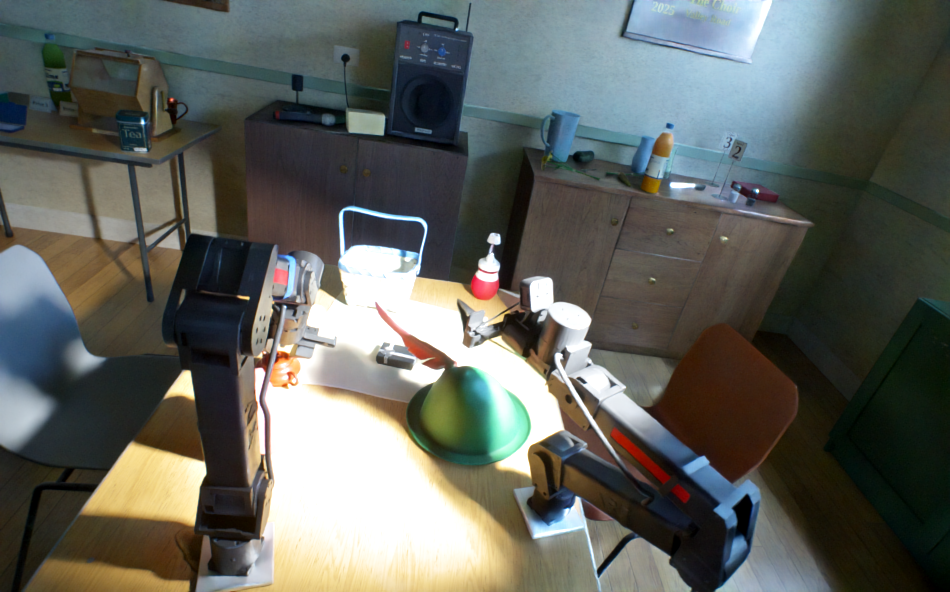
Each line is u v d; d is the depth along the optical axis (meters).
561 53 2.432
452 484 0.892
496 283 1.430
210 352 0.524
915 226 2.494
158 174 2.624
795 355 3.047
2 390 1.115
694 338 2.666
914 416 1.919
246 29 2.325
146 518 0.739
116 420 1.228
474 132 2.594
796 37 2.437
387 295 1.260
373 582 0.722
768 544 1.822
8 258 1.160
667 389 1.630
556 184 2.239
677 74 2.498
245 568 0.685
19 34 2.274
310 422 0.953
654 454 0.655
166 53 2.341
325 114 2.171
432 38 2.056
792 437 2.372
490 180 2.718
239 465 0.615
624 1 2.336
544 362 0.770
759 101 2.575
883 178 2.712
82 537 0.699
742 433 1.375
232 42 2.348
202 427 0.580
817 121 2.635
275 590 0.688
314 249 2.357
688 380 1.567
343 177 2.202
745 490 0.623
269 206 2.249
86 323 2.162
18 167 2.574
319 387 1.036
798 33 2.429
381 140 2.155
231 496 0.647
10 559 1.329
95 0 2.241
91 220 2.709
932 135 2.466
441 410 0.937
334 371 1.083
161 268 2.620
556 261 2.419
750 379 1.390
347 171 2.165
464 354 1.217
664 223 2.348
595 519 1.243
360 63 2.416
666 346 2.683
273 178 2.191
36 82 2.389
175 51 2.354
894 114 2.632
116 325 2.186
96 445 1.158
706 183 2.634
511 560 0.789
